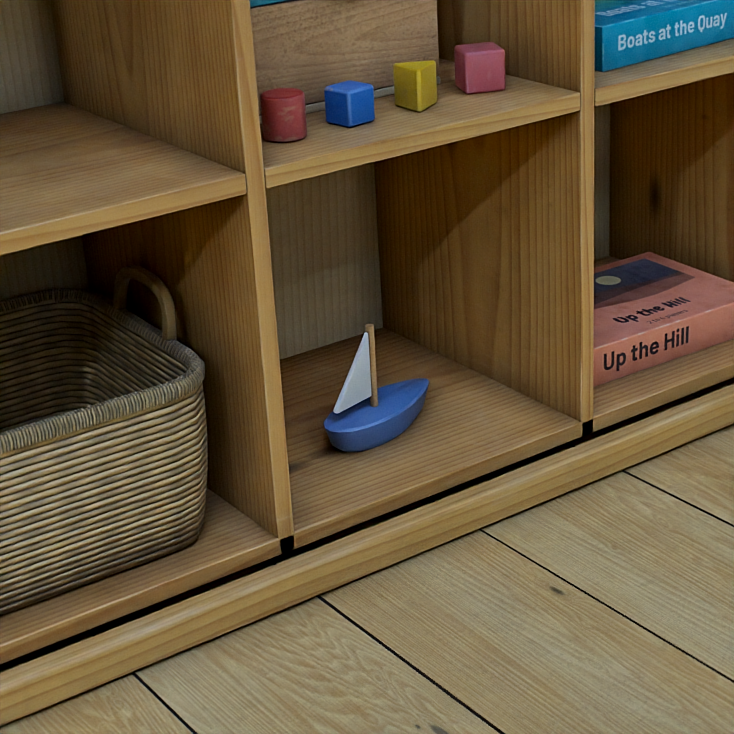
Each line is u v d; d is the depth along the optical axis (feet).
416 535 4.856
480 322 5.604
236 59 4.099
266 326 4.409
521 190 5.206
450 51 5.319
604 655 4.353
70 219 3.958
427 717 4.139
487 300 5.533
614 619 4.515
